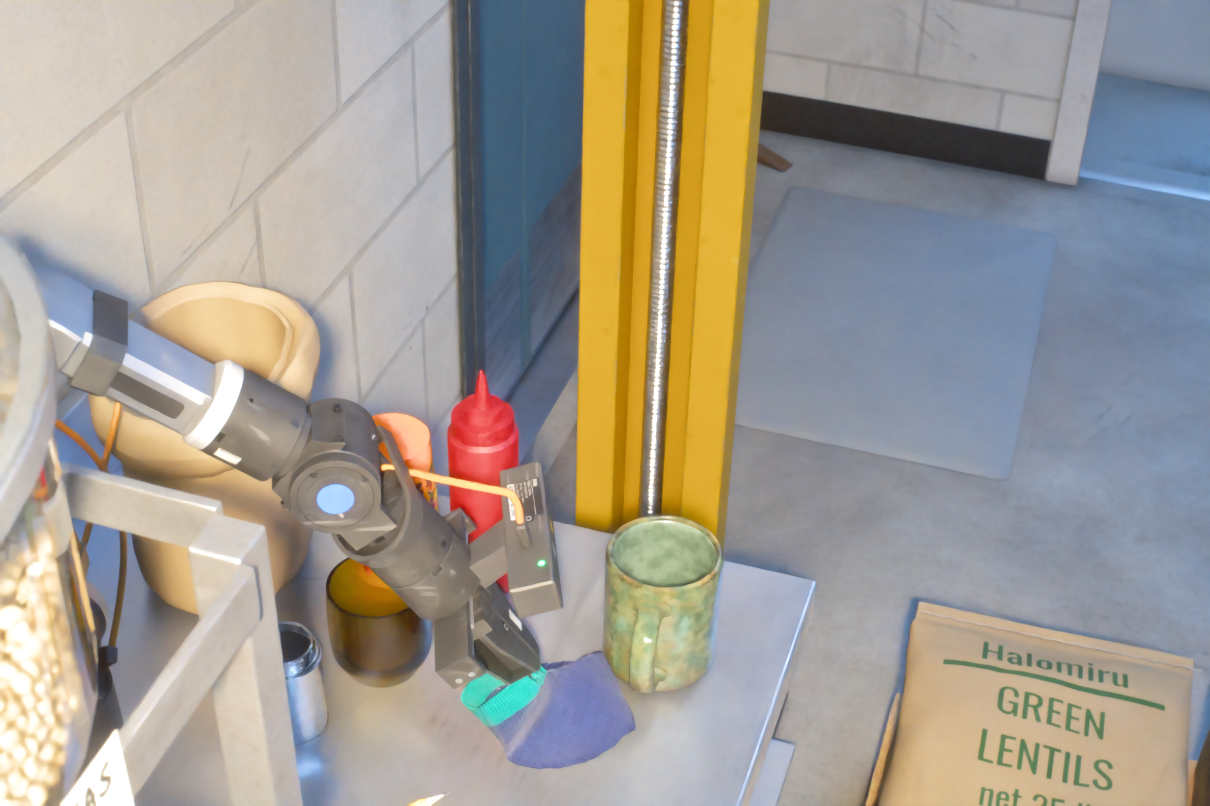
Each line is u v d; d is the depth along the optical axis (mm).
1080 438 3080
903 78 3848
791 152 3939
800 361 3238
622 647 1289
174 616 1360
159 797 1207
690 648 1281
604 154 1918
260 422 1032
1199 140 4070
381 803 1211
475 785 1228
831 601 2714
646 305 2083
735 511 2889
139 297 1529
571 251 3313
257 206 1721
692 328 2016
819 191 3778
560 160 3123
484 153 2715
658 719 1287
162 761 1235
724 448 2108
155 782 1218
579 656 1339
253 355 1387
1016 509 2911
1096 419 3129
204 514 686
